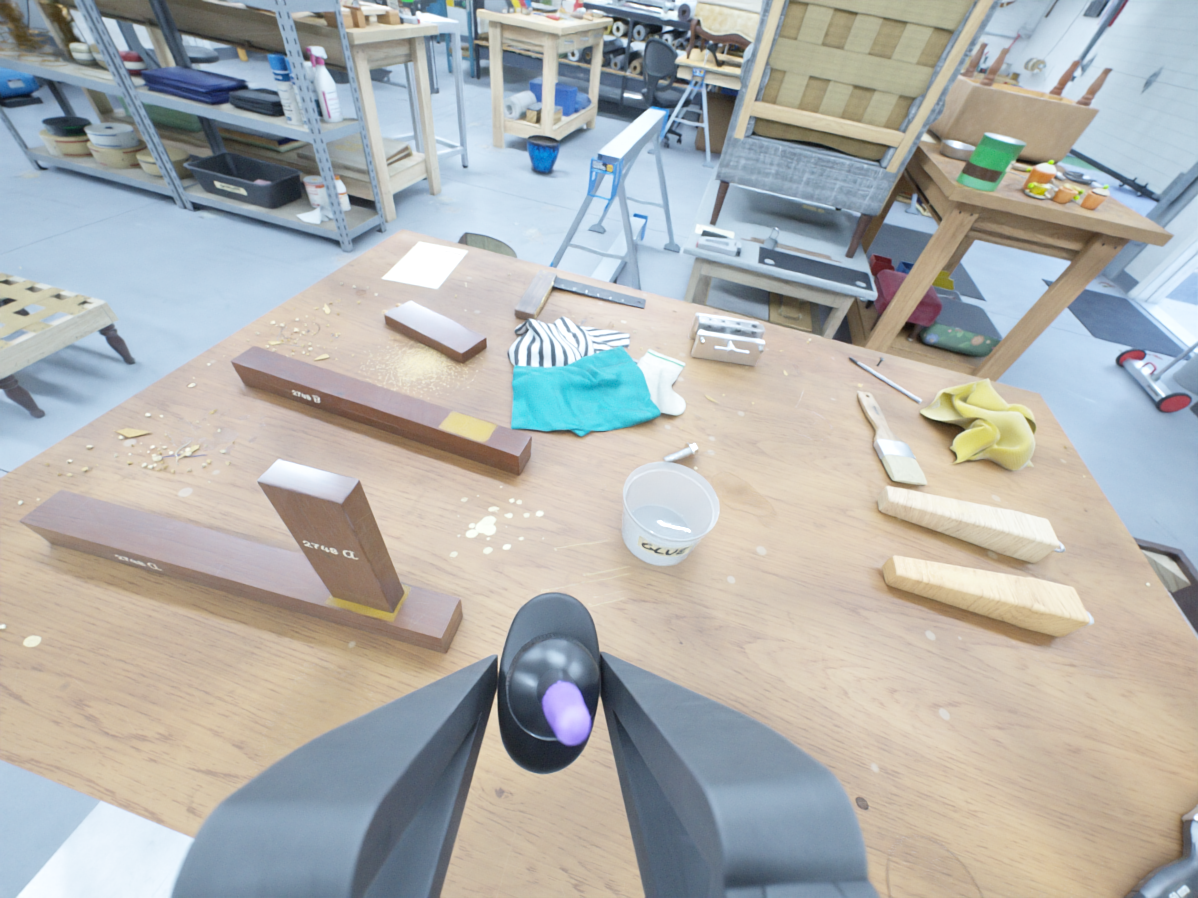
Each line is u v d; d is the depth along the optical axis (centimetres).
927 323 205.1
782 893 5.7
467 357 74.4
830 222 242.2
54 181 256.5
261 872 5.2
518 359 74.5
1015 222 167.7
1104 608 57.9
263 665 41.6
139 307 192.1
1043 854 39.5
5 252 206.2
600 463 63.5
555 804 37.5
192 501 51.6
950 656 50.8
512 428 65.5
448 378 71.4
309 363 69.6
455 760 10.1
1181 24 370.4
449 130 418.3
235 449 57.2
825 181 198.0
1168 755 46.6
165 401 60.9
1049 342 281.9
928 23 156.7
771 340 91.8
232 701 39.4
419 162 292.6
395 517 53.6
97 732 36.8
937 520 61.5
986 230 174.6
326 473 31.2
